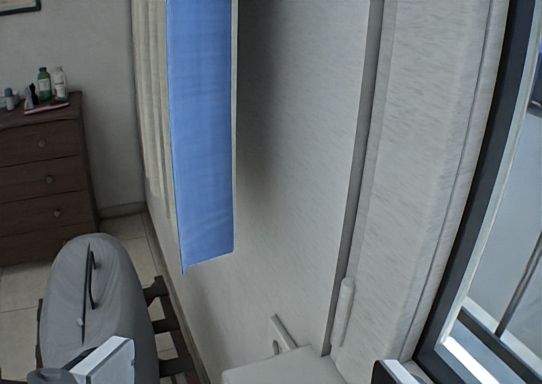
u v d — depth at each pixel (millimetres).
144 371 749
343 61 309
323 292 406
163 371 919
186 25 296
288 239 468
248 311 683
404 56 229
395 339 288
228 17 313
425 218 237
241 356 800
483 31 188
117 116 2199
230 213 400
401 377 106
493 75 206
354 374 345
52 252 1879
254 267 607
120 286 830
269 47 431
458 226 255
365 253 304
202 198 374
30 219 1751
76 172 1771
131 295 826
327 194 368
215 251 409
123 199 2441
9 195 1652
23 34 1751
